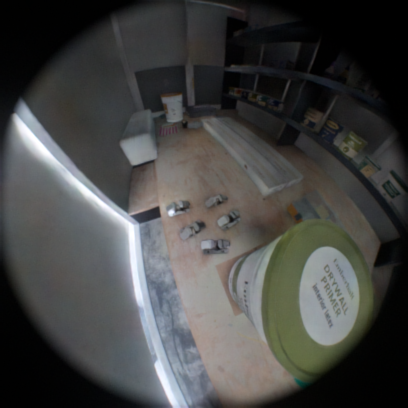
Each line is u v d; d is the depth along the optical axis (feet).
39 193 0.531
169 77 3.792
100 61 1.173
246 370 0.670
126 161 2.446
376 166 1.011
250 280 0.677
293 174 2.195
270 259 0.520
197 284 1.360
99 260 1.101
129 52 2.351
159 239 2.153
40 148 0.532
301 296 0.373
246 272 0.821
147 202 2.098
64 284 0.544
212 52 3.228
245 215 1.931
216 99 5.368
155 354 1.184
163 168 2.638
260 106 3.265
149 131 2.345
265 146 2.818
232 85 4.654
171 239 1.713
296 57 1.774
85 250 0.940
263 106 3.148
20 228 0.326
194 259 1.550
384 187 0.929
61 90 0.543
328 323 0.264
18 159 0.329
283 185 2.089
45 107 0.419
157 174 2.525
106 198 1.428
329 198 2.132
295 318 0.322
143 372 0.643
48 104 0.441
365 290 0.286
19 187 0.349
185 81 4.158
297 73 1.599
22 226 0.344
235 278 1.066
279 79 2.814
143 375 0.607
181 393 0.624
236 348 0.864
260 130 4.076
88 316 0.599
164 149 3.135
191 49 2.968
